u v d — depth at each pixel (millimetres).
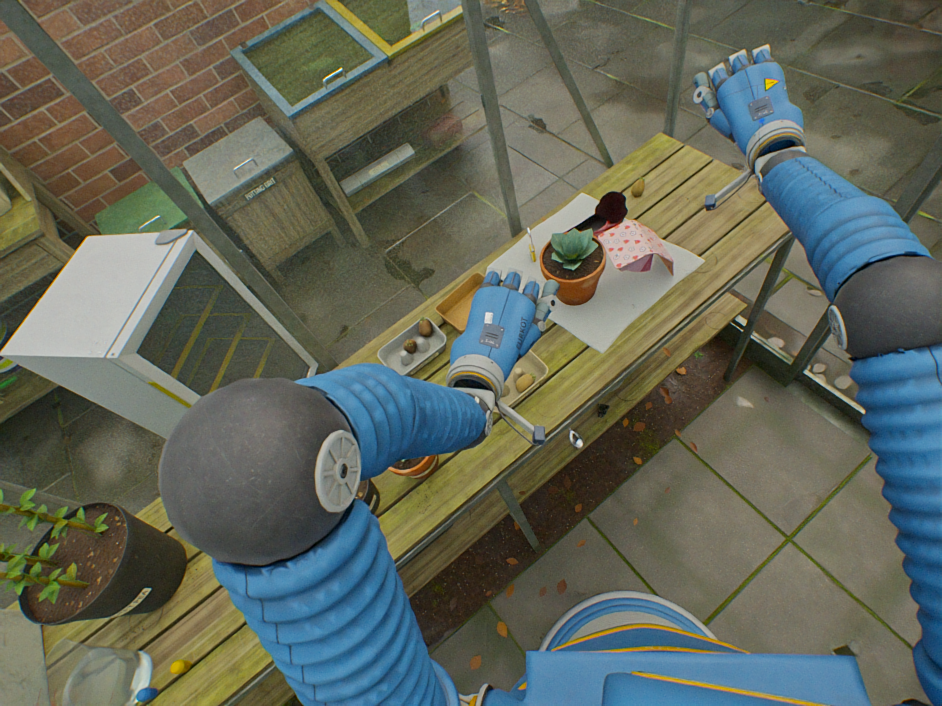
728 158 2415
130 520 907
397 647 356
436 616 1622
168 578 974
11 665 927
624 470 1742
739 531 1565
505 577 1642
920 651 470
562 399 1050
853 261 484
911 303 418
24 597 869
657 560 1572
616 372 1056
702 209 1254
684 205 1257
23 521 790
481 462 1015
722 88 878
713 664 511
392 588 346
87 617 857
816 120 2425
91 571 873
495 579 1646
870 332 442
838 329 479
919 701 478
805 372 1711
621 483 1723
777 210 699
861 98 2438
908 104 2354
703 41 2958
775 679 495
